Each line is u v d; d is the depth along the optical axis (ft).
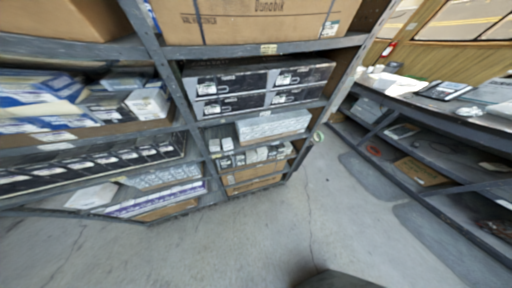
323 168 6.607
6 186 2.131
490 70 10.834
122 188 3.329
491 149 5.496
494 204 5.547
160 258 4.300
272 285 3.911
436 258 4.584
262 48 1.520
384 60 15.077
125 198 3.162
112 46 1.206
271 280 3.968
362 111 6.867
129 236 4.706
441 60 12.173
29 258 4.602
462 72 11.550
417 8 12.978
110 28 1.364
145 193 3.228
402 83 6.322
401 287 4.103
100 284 4.079
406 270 4.325
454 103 5.012
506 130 4.039
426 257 4.568
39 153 2.095
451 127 4.586
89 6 1.224
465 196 5.661
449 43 11.744
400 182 5.940
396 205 5.496
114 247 4.548
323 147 7.617
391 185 6.052
